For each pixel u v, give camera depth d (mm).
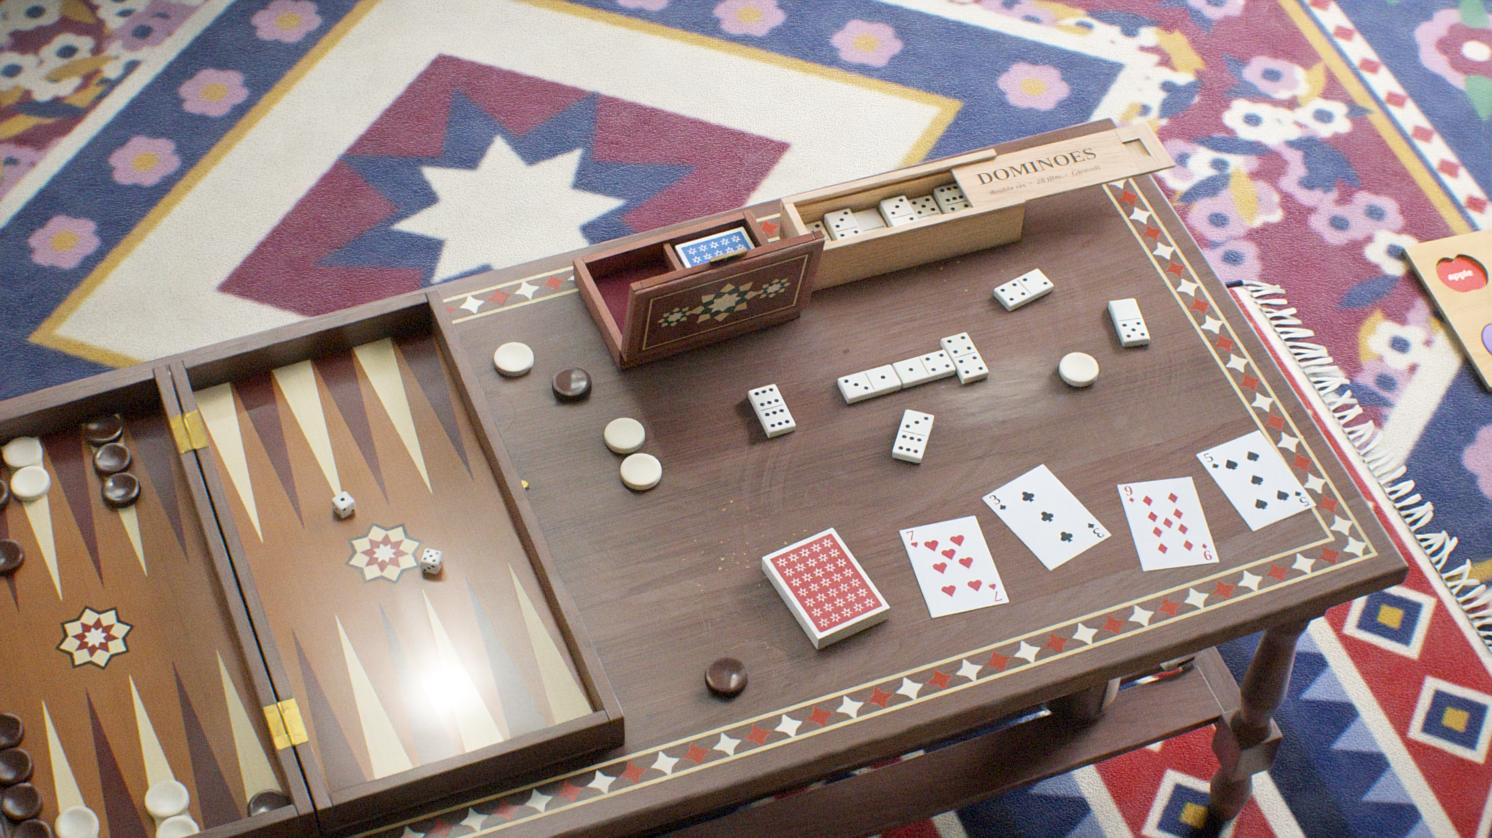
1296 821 2347
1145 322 2169
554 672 1917
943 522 2024
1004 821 2344
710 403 2099
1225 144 2949
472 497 2024
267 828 1790
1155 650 1949
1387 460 2641
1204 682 2277
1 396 2659
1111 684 2211
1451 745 2405
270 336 2089
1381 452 2648
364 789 1810
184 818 1815
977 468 2061
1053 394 2114
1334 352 2741
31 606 1943
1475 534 2582
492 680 1911
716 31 3053
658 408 2094
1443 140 2967
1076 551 2008
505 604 1957
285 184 2871
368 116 2947
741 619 1960
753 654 1939
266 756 1861
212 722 1879
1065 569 1997
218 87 2976
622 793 1856
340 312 2156
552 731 1847
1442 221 2878
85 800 1830
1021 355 2141
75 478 2026
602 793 1855
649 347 2086
